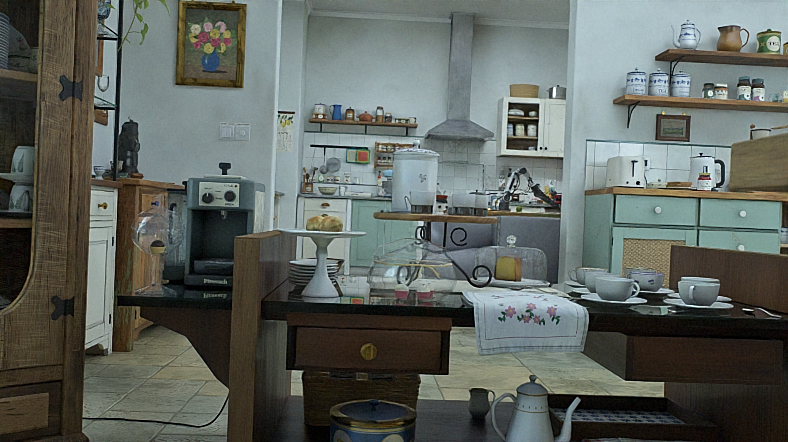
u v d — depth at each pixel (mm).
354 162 8582
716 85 4285
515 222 4409
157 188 3695
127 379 2836
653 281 1897
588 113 4347
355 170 8622
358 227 8096
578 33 4338
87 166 1758
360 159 8577
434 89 8659
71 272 1742
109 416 2334
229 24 4239
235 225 1825
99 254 3105
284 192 8040
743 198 3882
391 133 8643
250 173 4264
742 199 3916
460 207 1817
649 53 4358
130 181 3338
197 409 2455
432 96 8659
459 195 1816
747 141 660
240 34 4234
